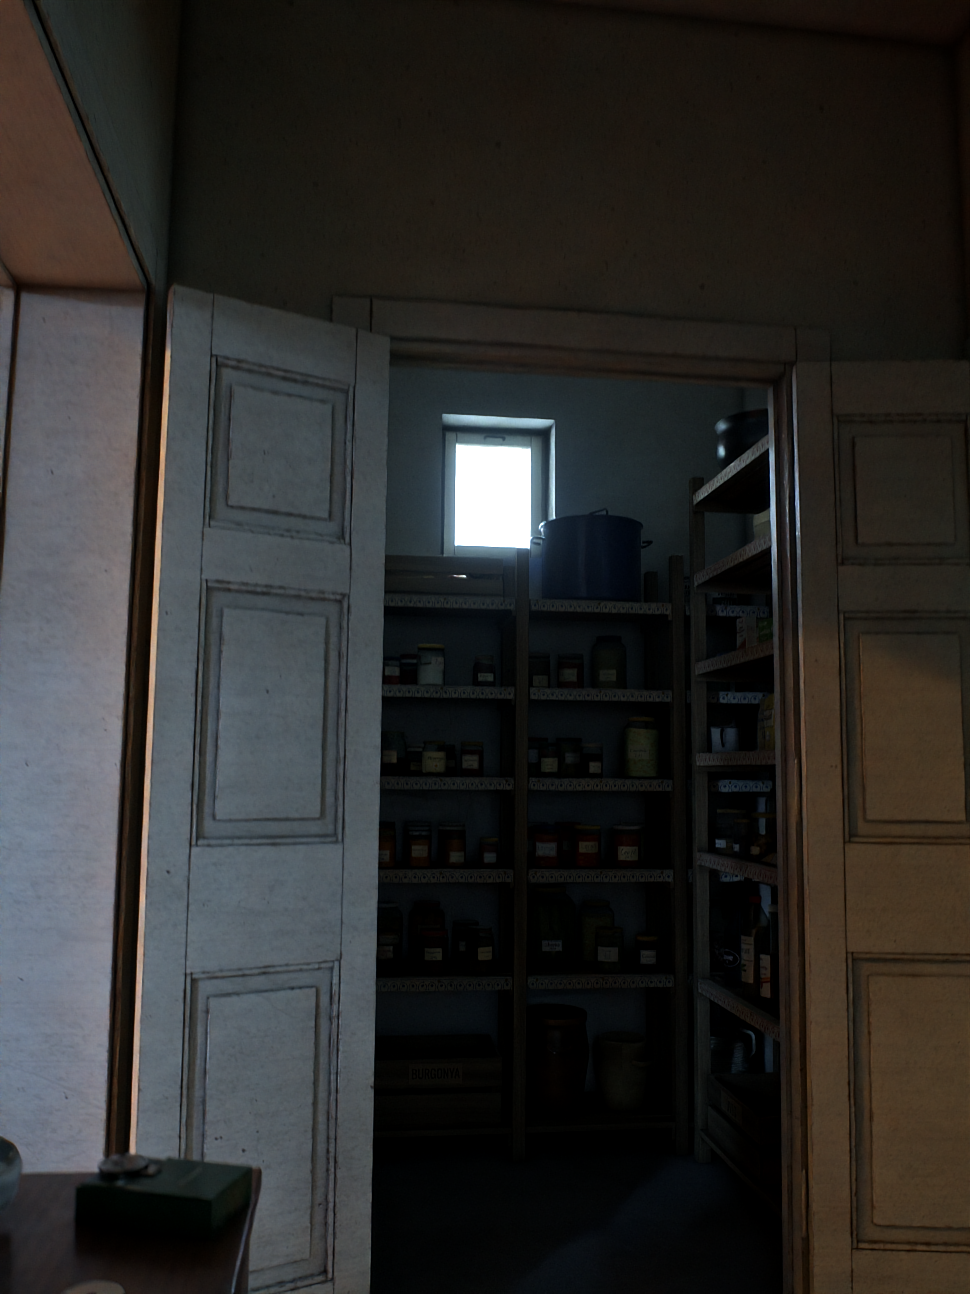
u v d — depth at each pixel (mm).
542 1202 2819
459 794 3539
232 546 1946
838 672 2188
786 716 2290
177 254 2190
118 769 1873
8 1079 1793
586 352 2284
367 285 2236
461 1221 2693
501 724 3559
